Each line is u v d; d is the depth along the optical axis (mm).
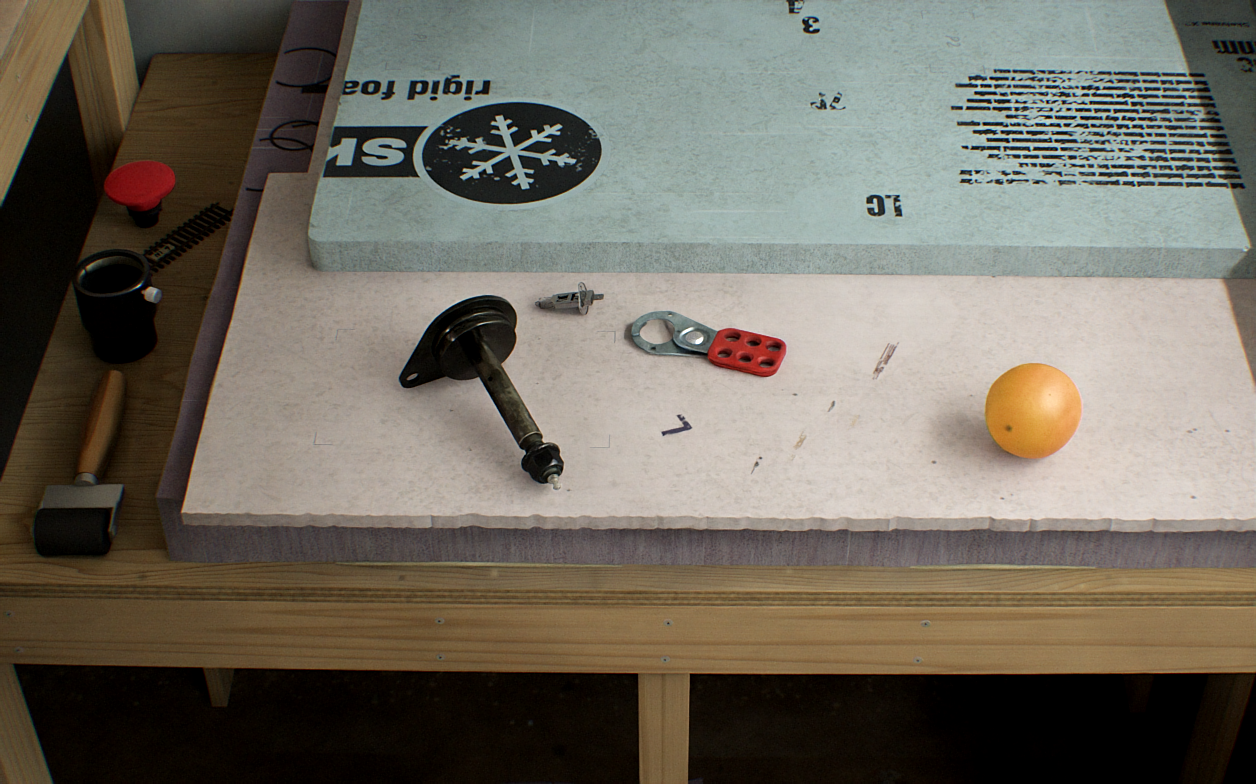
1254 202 1572
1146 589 1409
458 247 1532
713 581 1414
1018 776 2294
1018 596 1411
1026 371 1368
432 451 1401
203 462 1392
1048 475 1386
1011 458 1399
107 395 1515
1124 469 1391
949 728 2346
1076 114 1660
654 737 1547
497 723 2350
